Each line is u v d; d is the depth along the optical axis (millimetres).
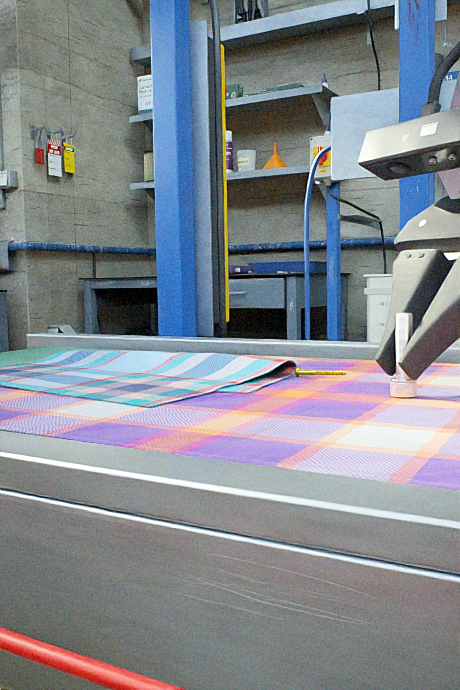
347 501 195
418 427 338
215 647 218
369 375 523
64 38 2827
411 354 406
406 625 185
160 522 224
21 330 2731
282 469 229
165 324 921
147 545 227
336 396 430
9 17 2608
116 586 236
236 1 3024
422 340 406
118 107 3163
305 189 2976
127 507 230
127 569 233
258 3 2957
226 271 977
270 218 3072
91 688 247
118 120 3166
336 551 194
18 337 2743
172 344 762
